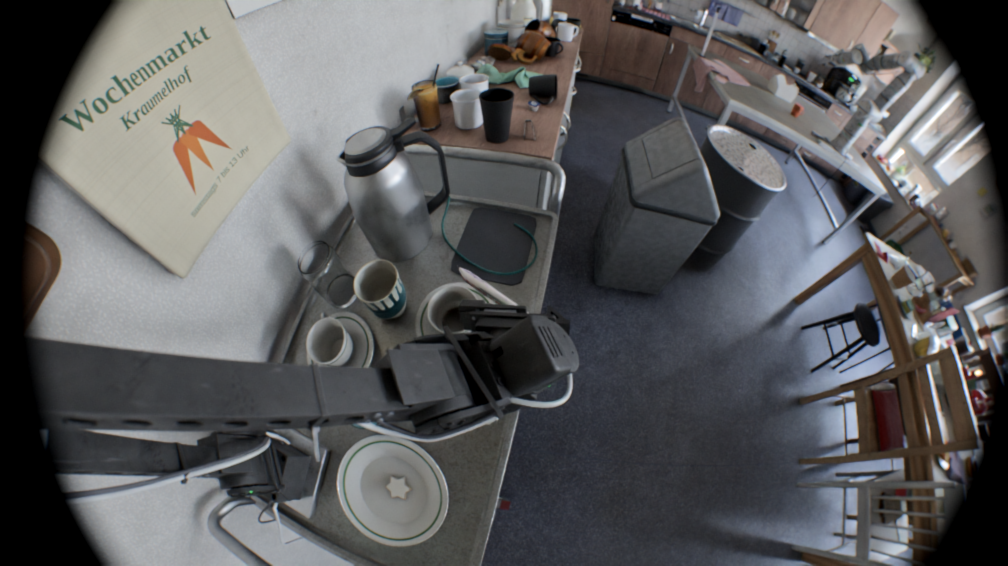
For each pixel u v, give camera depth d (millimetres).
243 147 281
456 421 230
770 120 1255
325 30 371
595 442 1190
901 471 565
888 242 1637
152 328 217
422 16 645
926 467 387
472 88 746
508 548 959
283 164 421
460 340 264
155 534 163
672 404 1261
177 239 217
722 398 1262
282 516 326
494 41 981
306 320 521
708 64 1587
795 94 1442
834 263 1738
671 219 1027
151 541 153
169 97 153
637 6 1875
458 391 233
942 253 1098
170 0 96
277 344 500
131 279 182
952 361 376
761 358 1356
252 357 428
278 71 322
